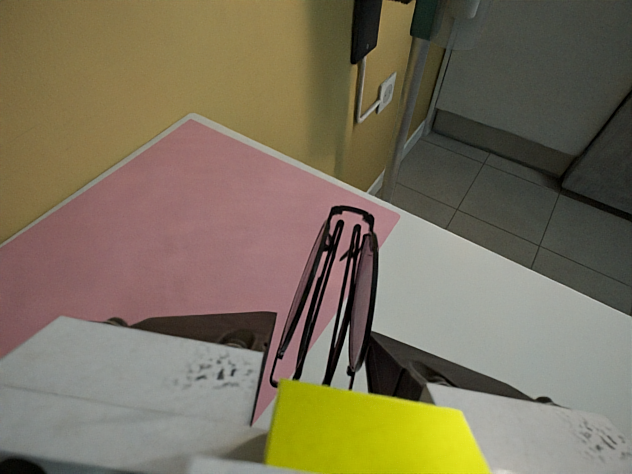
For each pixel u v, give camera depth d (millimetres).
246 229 335
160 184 368
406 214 347
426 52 672
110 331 71
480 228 1273
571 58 1076
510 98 1251
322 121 750
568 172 1341
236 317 114
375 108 973
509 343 274
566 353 269
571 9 999
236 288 299
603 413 246
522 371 262
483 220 1294
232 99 496
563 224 1284
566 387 255
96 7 307
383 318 285
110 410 53
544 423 73
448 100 1382
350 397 52
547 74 1139
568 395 252
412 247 325
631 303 1106
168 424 53
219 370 67
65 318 72
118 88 355
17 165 311
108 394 57
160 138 411
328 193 362
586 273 1167
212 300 293
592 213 1314
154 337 72
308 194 361
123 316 285
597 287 1138
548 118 1227
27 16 271
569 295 297
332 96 736
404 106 764
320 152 811
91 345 66
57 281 303
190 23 388
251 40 475
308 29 567
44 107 308
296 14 526
